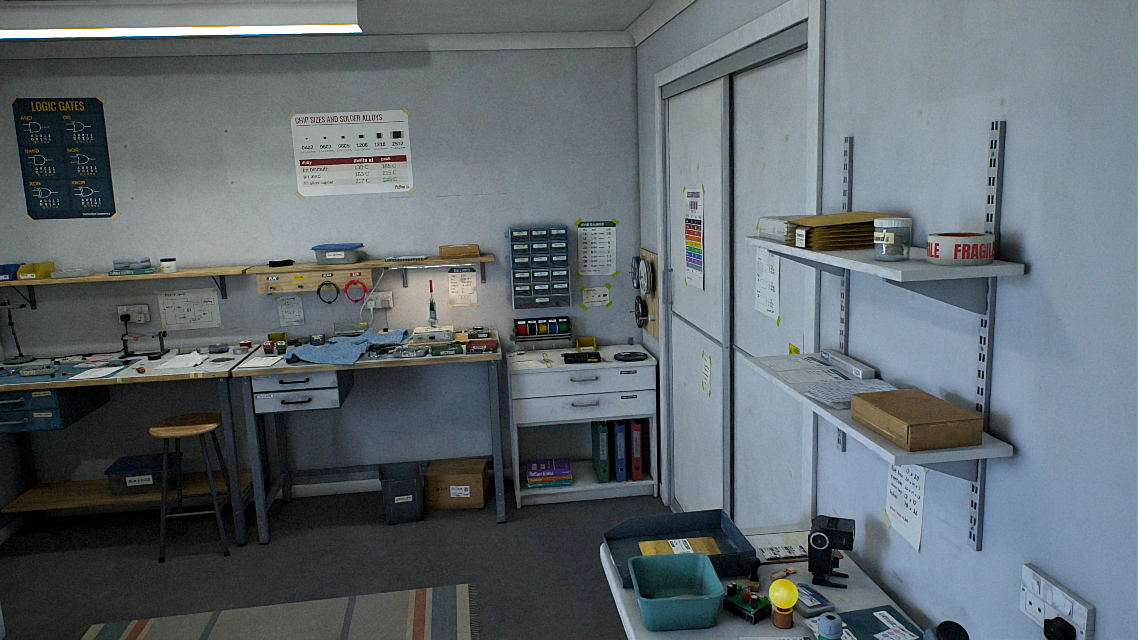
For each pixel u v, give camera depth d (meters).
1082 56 1.203
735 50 2.671
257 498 3.820
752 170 2.798
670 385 3.996
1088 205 1.208
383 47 4.085
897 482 1.812
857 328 1.965
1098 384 1.209
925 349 1.671
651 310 4.196
